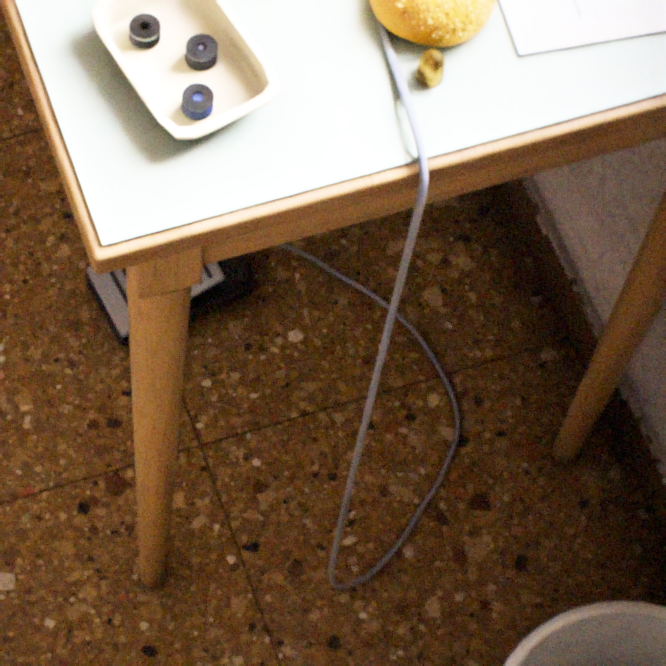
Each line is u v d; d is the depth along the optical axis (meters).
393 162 1.136
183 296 1.276
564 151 1.275
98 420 1.887
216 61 1.163
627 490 1.858
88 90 1.158
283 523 1.838
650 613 1.531
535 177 1.930
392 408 1.896
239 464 1.866
